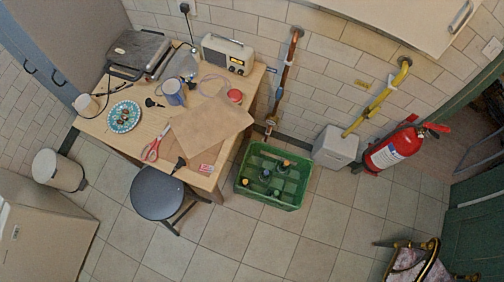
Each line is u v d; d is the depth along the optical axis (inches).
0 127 39.45
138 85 38.66
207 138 34.14
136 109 36.09
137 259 54.23
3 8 17.79
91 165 64.58
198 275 52.54
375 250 51.84
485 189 38.17
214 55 36.00
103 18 35.00
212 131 34.53
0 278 24.38
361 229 54.47
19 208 29.61
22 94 43.51
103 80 39.67
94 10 32.22
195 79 38.47
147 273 52.81
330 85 37.02
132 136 35.03
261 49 36.63
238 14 31.67
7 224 26.89
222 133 34.36
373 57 27.61
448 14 12.72
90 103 34.50
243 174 61.55
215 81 38.13
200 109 36.18
